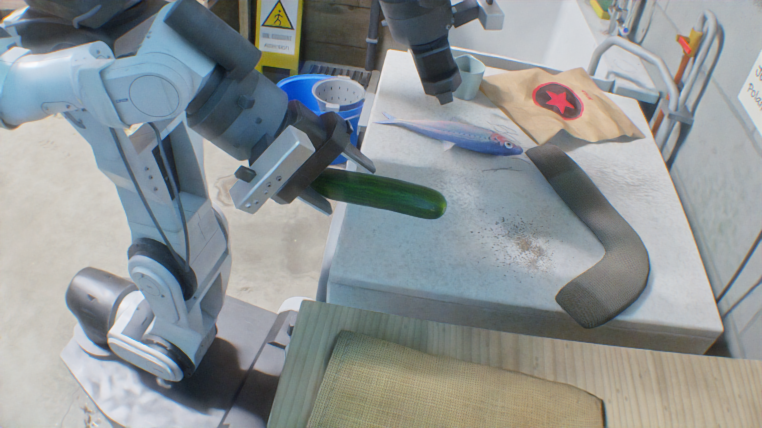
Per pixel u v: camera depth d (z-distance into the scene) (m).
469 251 0.697
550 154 0.833
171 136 0.814
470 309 0.661
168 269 0.847
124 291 1.173
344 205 1.005
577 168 0.818
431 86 0.710
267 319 1.380
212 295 1.085
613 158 0.891
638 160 0.898
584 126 0.936
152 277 0.841
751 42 0.739
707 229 0.836
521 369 0.541
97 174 1.945
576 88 1.008
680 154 0.973
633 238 0.712
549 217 0.761
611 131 0.930
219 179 1.997
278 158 0.473
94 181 1.916
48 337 1.414
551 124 0.883
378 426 0.468
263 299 1.630
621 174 0.860
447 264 0.677
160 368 1.100
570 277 0.681
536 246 0.715
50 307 1.490
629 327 0.650
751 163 0.723
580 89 1.006
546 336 0.681
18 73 0.461
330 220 1.905
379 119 0.891
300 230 1.855
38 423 1.217
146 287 0.871
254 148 0.517
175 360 1.099
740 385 0.538
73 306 1.156
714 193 0.828
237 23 2.425
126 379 1.195
